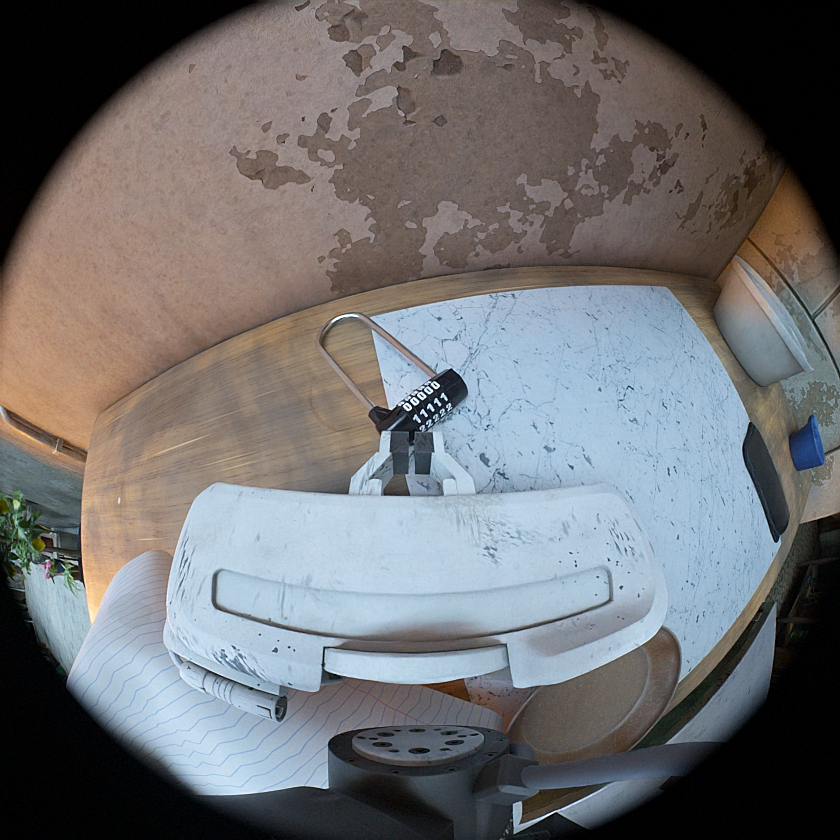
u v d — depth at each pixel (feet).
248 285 0.648
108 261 0.298
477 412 0.604
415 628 0.202
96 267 0.278
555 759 0.195
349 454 0.580
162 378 0.725
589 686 0.302
